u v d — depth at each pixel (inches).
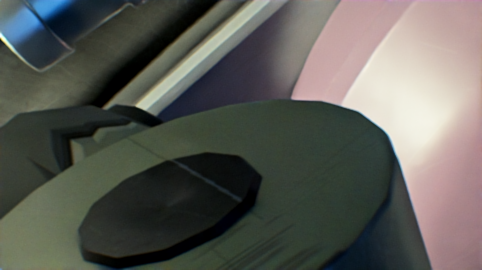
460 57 9.86
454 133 10.18
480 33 9.70
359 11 10.35
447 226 11.40
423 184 10.79
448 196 10.85
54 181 2.47
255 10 8.58
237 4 9.17
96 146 2.67
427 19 9.97
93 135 2.80
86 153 2.62
